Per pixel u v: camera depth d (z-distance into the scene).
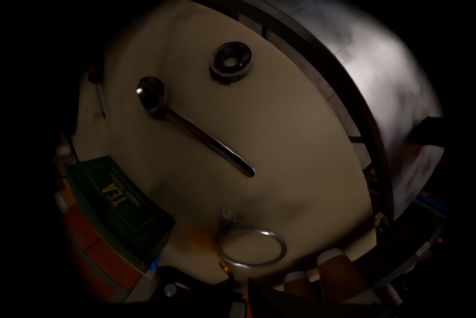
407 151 0.095
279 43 0.541
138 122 0.070
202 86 0.061
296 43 0.084
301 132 0.072
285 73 0.056
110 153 0.083
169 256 0.163
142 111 0.066
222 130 0.074
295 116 0.068
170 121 0.071
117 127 0.070
